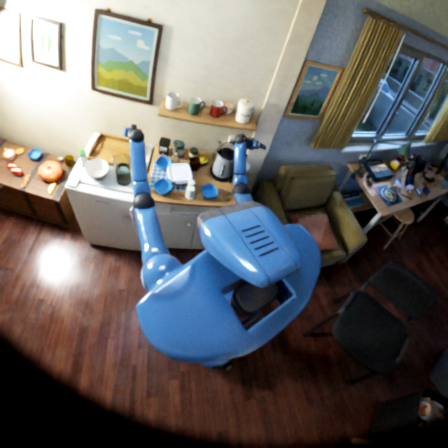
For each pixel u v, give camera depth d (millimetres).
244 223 481
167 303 324
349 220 1576
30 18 908
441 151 2970
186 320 300
